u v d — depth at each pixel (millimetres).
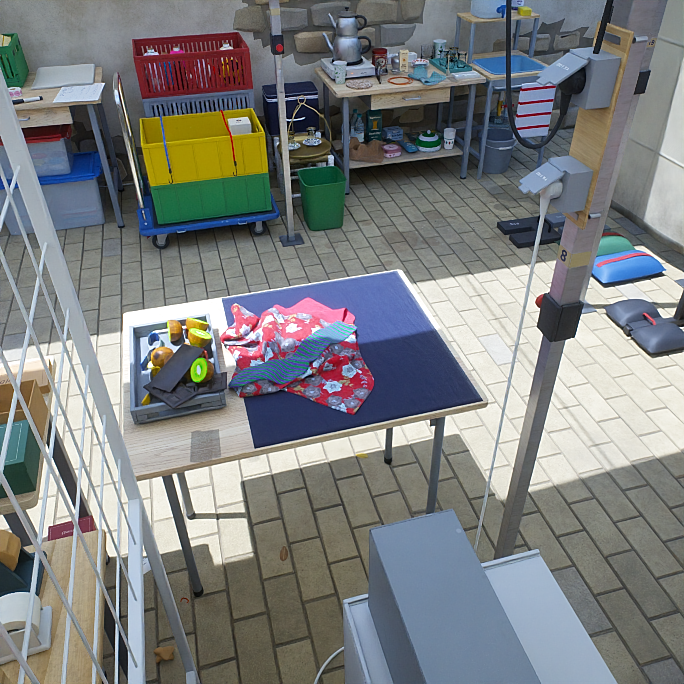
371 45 4032
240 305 1747
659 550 1924
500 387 2508
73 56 3639
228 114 3467
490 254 3333
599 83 888
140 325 1596
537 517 2021
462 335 2781
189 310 1734
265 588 1840
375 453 2244
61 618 989
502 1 3792
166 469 1287
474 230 3547
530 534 1972
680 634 1722
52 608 1002
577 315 1160
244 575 1874
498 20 3838
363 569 1885
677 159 3006
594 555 1913
